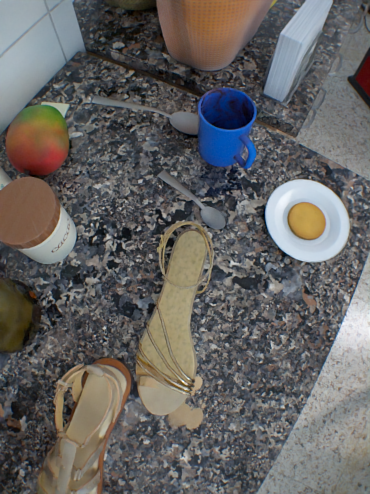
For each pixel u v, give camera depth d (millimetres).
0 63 453
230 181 493
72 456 302
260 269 449
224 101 460
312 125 1620
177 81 570
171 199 485
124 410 394
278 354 413
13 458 371
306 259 438
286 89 496
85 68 576
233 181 493
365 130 1614
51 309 435
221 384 403
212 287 443
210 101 452
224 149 452
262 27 595
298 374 404
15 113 541
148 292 442
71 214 480
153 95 549
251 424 385
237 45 502
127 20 607
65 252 446
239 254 457
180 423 387
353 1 635
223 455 374
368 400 1197
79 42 584
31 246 376
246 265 451
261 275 447
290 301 435
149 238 466
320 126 1619
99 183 495
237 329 424
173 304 424
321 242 454
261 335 421
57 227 393
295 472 1119
